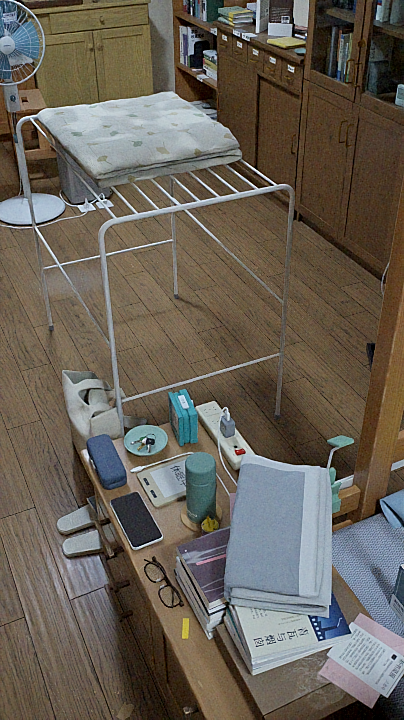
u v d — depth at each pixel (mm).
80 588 2064
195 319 3189
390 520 1799
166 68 5681
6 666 1873
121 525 1600
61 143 2201
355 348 3000
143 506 1643
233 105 4268
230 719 1258
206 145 2168
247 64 3983
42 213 4009
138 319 3194
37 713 1773
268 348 3006
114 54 5050
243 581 1259
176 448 1810
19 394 2777
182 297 3340
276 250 3702
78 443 2325
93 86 5102
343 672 1272
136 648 1911
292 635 1254
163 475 1722
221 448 1783
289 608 1268
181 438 1791
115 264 3600
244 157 4316
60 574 2103
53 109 2393
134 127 2264
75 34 4858
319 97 3432
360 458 1772
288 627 1267
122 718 1758
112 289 3404
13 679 1844
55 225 3962
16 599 2036
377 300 3302
